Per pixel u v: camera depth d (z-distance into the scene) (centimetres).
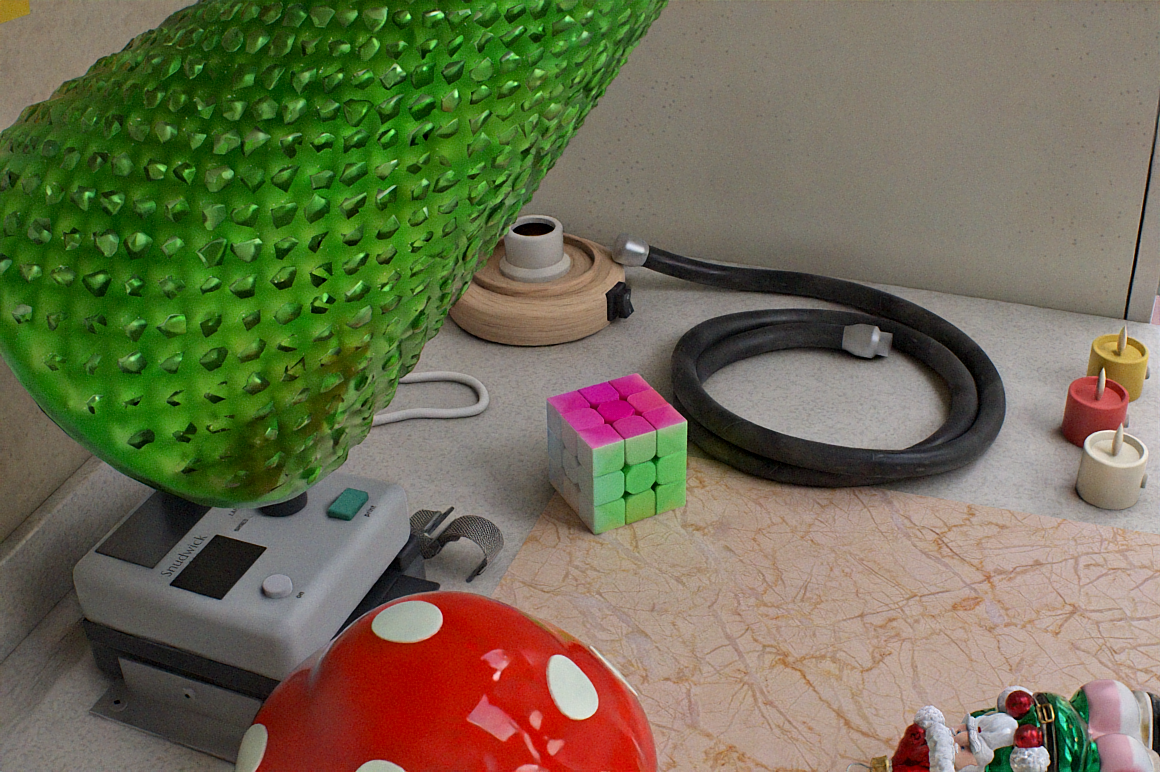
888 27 92.6
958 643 69.4
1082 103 90.7
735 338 92.4
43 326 44.0
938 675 67.6
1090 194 93.6
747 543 76.8
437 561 76.2
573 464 77.6
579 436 75.8
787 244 103.1
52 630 71.5
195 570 64.4
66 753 64.0
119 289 43.3
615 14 41.1
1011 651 68.8
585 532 77.9
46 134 45.5
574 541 77.2
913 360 92.7
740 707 66.2
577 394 79.1
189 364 44.2
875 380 90.8
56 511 72.1
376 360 47.3
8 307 44.2
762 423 86.9
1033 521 77.6
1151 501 79.0
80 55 69.8
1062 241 95.9
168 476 46.3
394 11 40.3
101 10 70.7
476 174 43.0
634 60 99.7
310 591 63.5
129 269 43.0
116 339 43.8
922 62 93.0
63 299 43.7
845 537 77.0
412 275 44.8
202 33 43.2
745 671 68.3
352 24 40.7
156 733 65.0
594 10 40.6
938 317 94.3
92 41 70.5
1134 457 78.3
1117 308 97.0
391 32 40.4
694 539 77.2
